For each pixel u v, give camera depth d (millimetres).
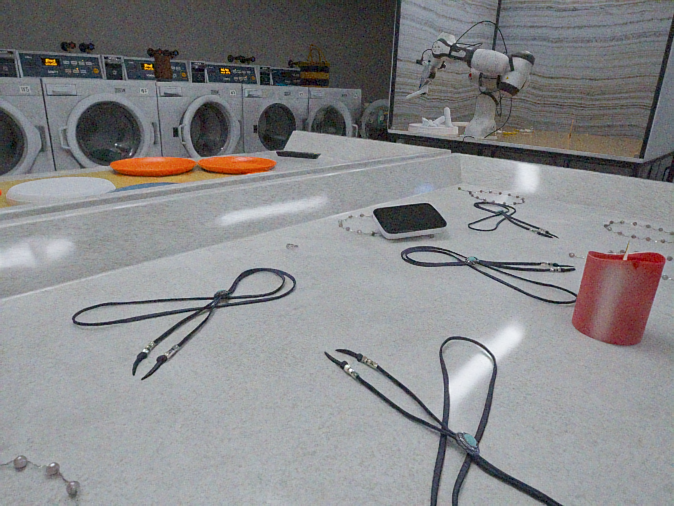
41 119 2612
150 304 540
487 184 1300
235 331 489
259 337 479
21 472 300
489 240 832
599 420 373
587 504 294
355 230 858
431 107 3143
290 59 4832
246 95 3523
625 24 2911
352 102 4360
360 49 5507
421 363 445
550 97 3337
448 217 975
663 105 1941
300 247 755
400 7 2615
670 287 651
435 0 2864
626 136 3054
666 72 1817
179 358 437
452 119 3384
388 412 375
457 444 343
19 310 512
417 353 462
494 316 545
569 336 505
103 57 3228
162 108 3097
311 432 349
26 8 3135
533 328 520
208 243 738
